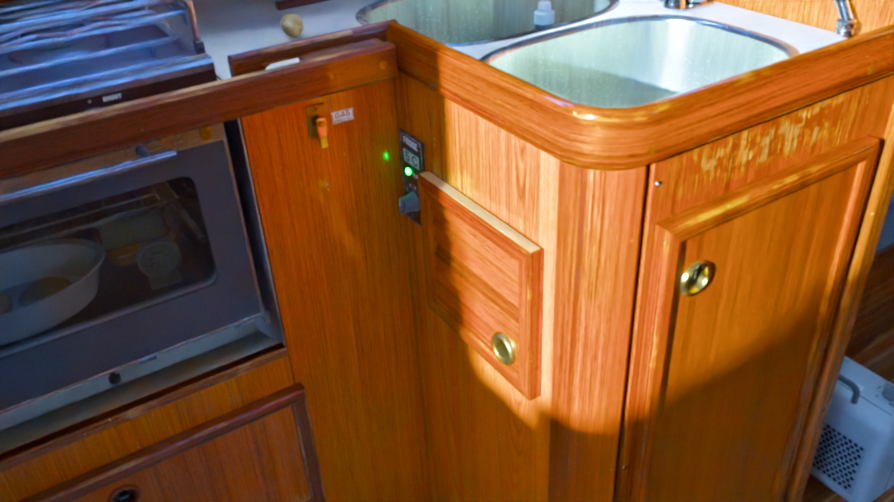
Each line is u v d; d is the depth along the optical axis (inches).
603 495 39.34
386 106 40.89
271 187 39.32
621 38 42.95
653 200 30.77
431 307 43.82
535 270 33.68
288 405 45.23
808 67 31.94
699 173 31.62
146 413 41.19
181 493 44.16
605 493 39.29
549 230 32.60
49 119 33.15
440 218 40.12
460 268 39.89
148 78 34.53
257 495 47.44
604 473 38.45
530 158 32.05
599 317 33.19
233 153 39.66
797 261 38.22
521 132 31.43
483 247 37.35
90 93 33.50
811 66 32.02
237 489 46.34
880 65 34.84
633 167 29.57
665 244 31.37
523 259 33.61
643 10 43.95
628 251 31.50
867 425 53.33
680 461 40.87
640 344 34.82
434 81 36.09
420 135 39.79
